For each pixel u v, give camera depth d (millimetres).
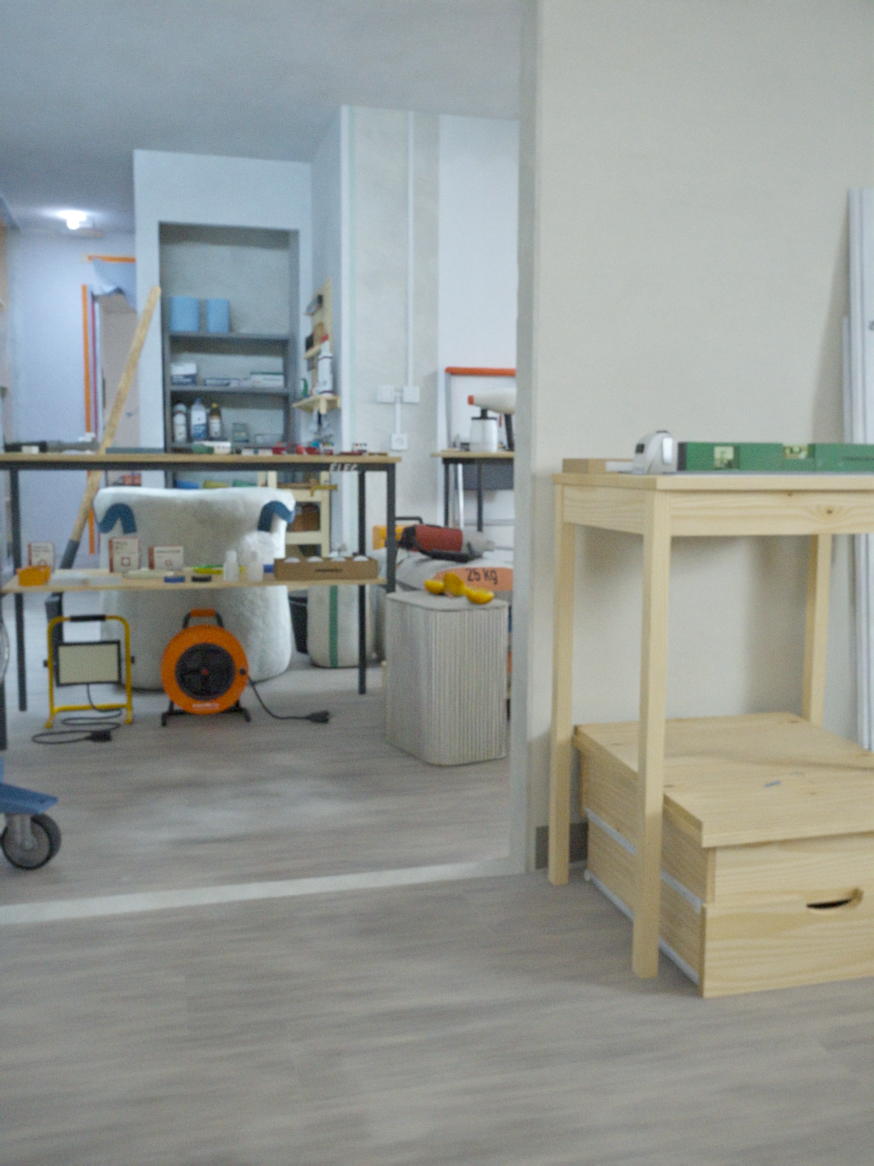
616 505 1683
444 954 1702
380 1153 1214
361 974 1634
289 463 2974
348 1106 1301
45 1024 1484
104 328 12965
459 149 5505
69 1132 1248
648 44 1924
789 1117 1285
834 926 1611
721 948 1565
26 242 8255
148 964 1662
